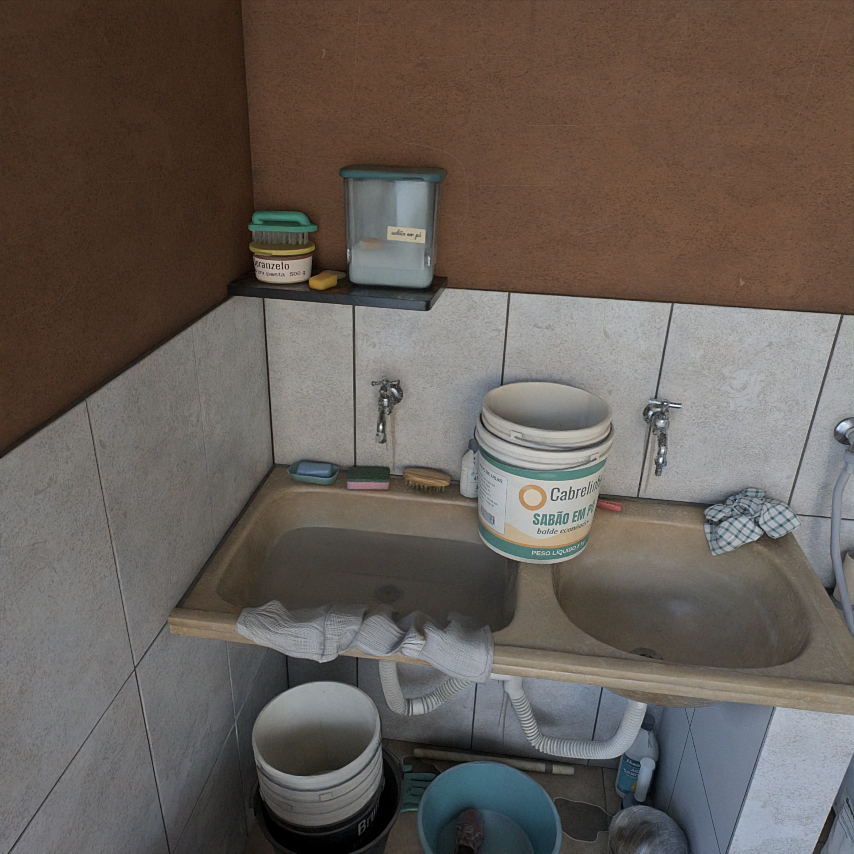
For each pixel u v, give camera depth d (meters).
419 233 1.327
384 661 1.666
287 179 1.453
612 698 1.890
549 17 1.274
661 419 1.468
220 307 1.332
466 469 1.592
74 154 0.876
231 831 1.645
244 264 1.457
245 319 1.462
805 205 1.345
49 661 0.898
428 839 1.715
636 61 1.284
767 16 1.229
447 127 1.372
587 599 1.595
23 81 0.776
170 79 1.092
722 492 1.602
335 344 1.577
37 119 0.804
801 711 1.161
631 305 1.457
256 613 1.229
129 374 1.031
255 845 1.766
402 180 1.271
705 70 1.276
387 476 1.639
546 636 1.218
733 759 1.337
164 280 1.130
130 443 1.051
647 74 1.290
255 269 1.410
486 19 1.288
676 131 1.323
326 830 1.478
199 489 1.308
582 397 1.455
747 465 1.567
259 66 1.371
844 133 1.287
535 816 1.792
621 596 1.622
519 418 1.506
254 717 1.744
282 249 1.374
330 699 1.653
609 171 1.366
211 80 1.232
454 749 2.043
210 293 1.306
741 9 1.230
